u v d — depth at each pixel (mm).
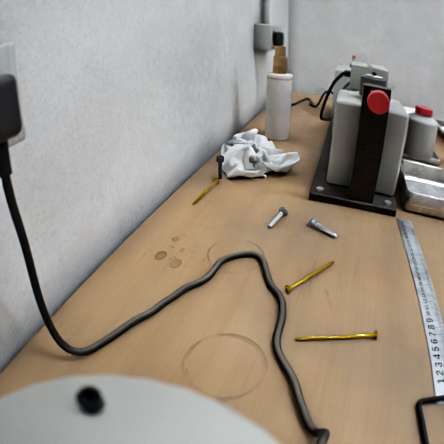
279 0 1013
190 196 543
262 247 432
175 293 354
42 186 304
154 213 500
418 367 268
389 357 283
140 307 346
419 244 433
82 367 279
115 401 93
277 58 684
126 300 353
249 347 304
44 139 292
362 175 487
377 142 455
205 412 92
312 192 530
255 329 322
